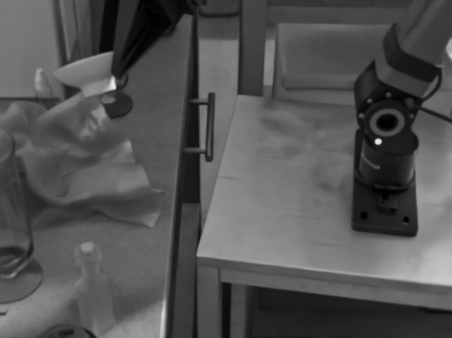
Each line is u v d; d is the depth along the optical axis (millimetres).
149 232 837
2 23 961
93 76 688
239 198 900
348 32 1381
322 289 833
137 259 805
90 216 856
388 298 826
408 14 796
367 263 821
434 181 931
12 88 1023
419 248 840
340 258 826
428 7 762
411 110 831
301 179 930
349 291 828
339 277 815
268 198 901
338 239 849
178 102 1036
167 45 1156
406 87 810
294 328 1573
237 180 926
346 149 978
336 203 896
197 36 1478
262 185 920
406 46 782
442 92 1292
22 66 1001
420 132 1010
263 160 958
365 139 886
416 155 887
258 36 1117
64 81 696
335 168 947
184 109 1051
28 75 1010
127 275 787
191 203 1750
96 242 824
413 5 791
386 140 842
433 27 764
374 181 901
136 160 936
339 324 1583
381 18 1101
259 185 920
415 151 874
